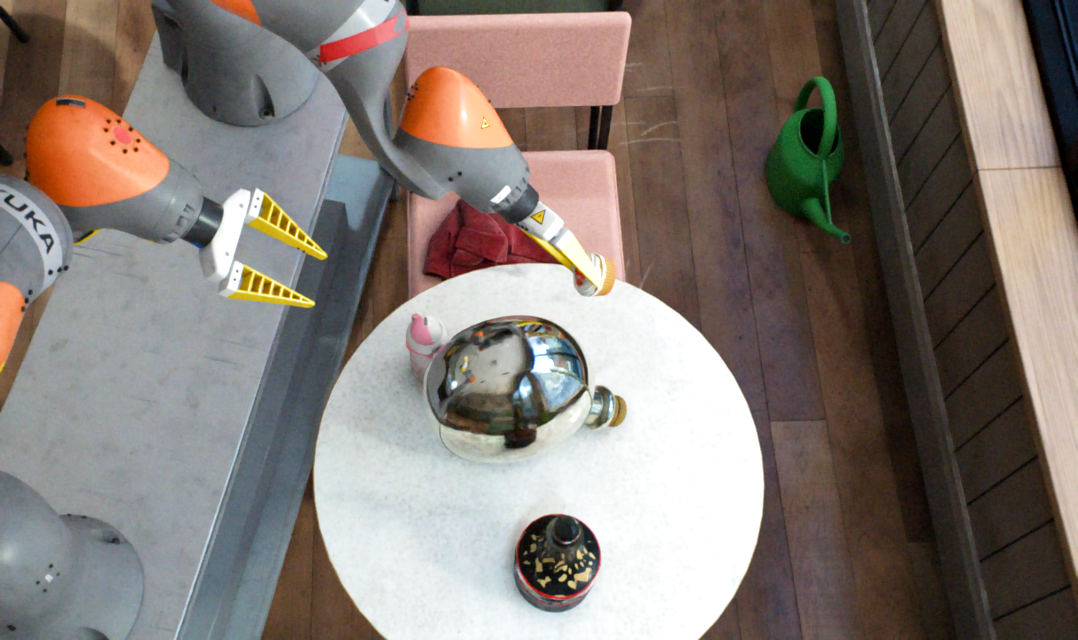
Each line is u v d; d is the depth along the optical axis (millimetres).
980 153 2382
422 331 1836
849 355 2838
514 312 2037
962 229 2526
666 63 3151
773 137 3069
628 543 1886
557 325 1801
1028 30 2499
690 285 2899
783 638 2578
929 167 2683
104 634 1780
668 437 1957
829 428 2765
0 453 1933
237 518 2392
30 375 1985
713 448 1951
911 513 2693
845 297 2898
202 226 1546
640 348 2017
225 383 1988
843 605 2609
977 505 2501
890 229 2871
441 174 1633
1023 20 2507
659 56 3159
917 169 2748
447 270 2366
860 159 3049
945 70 2594
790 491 2704
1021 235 2312
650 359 2010
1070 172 2349
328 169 2165
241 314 2037
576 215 2443
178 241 2088
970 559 2520
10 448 1936
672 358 2012
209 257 1558
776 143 2944
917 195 2751
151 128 2176
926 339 2701
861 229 2971
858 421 2774
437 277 2380
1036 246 2304
